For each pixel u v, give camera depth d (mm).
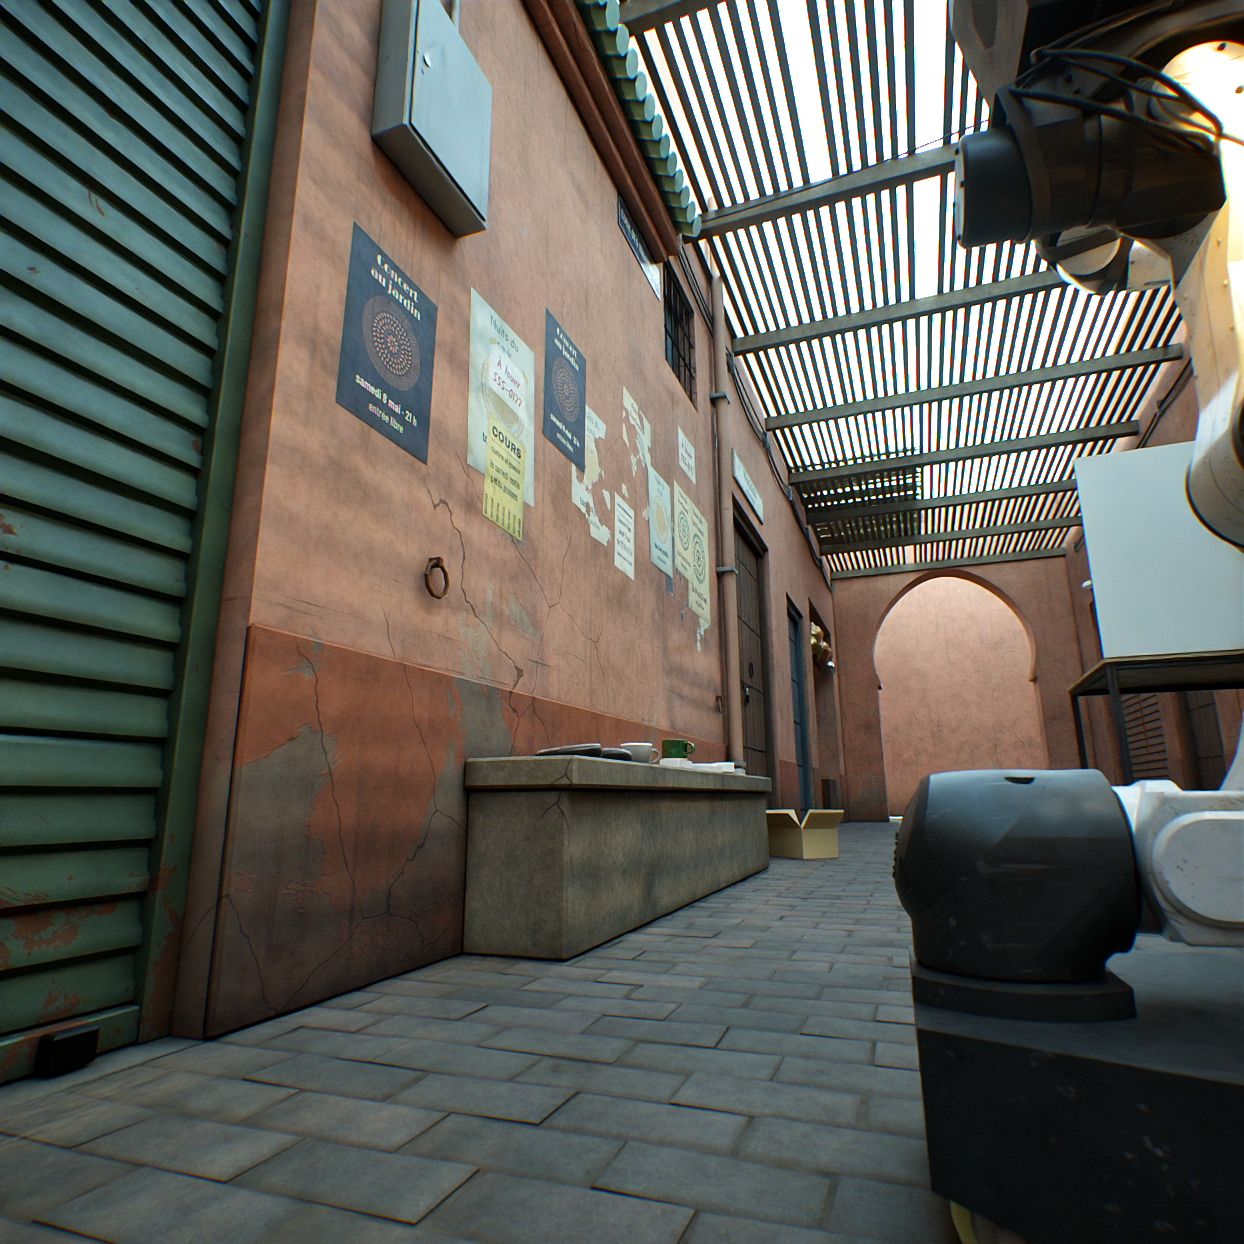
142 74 1249
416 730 1613
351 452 1516
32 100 1087
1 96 1040
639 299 3446
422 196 1831
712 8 3184
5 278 1030
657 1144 766
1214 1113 449
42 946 995
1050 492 8022
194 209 1321
